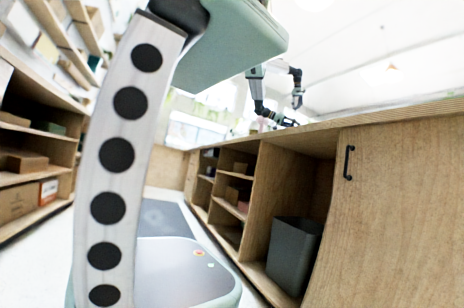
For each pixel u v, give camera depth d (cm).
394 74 303.7
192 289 42.5
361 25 339.5
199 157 220.1
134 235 27.3
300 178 112.2
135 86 26.6
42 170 76.0
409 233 26.8
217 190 154.4
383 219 33.5
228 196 145.0
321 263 45.7
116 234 25.3
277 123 90.2
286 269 69.8
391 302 24.2
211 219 151.4
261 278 77.0
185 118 662.1
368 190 39.2
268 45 41.3
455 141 21.1
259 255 97.1
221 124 725.8
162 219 159.9
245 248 92.6
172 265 52.7
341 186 47.3
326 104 859.6
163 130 608.8
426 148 27.2
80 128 113.0
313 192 118.4
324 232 50.1
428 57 317.5
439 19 198.8
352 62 494.3
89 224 22.4
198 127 689.0
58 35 86.8
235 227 156.6
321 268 45.0
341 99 762.2
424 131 27.9
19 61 35.0
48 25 73.6
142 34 26.1
